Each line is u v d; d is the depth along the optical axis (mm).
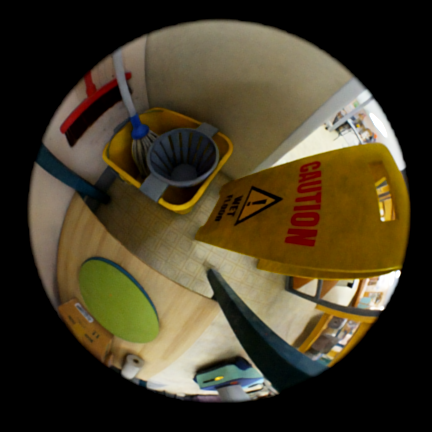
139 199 478
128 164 385
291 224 170
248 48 68
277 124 243
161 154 314
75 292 125
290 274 265
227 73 159
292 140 278
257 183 327
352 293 946
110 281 198
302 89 116
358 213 77
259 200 277
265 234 206
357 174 87
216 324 442
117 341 127
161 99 299
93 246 214
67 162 134
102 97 105
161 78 198
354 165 93
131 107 186
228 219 352
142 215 470
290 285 583
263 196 272
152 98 298
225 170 569
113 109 202
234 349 411
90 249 207
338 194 114
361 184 79
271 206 232
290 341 493
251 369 275
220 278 380
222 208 432
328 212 121
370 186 63
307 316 577
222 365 301
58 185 122
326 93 83
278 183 249
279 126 245
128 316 185
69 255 160
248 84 173
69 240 174
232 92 213
